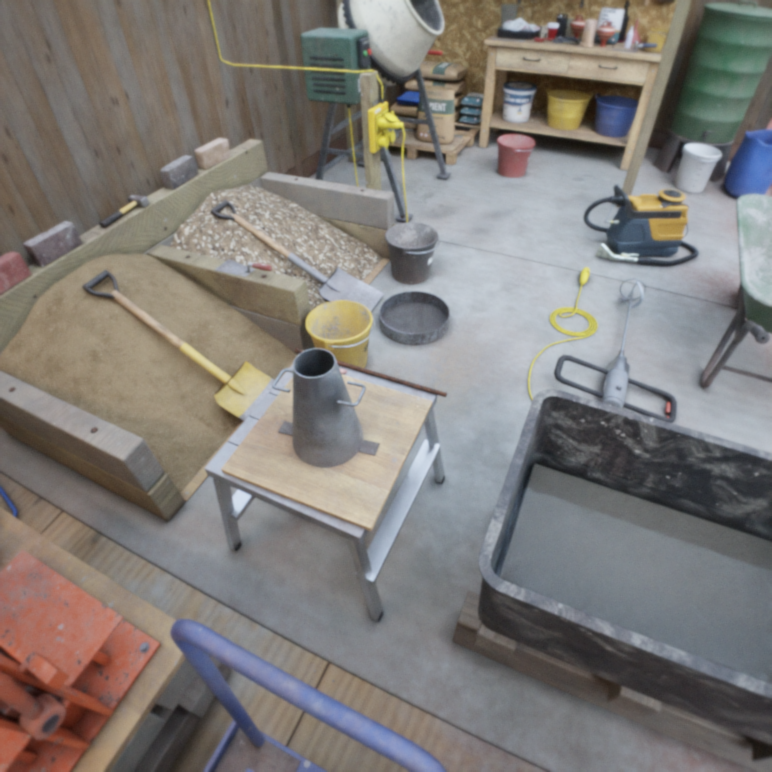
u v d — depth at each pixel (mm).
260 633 1482
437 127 3975
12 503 1810
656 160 3994
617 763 1210
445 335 2474
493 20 4085
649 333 2448
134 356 2010
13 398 1682
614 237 2917
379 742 520
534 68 3732
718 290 2707
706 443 1182
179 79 2537
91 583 1173
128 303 2028
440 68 4248
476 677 1378
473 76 4474
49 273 1956
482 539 1687
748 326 1653
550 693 1340
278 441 1369
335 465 1300
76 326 1943
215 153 2626
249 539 1710
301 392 1158
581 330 2476
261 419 1428
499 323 2532
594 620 889
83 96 2096
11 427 1938
